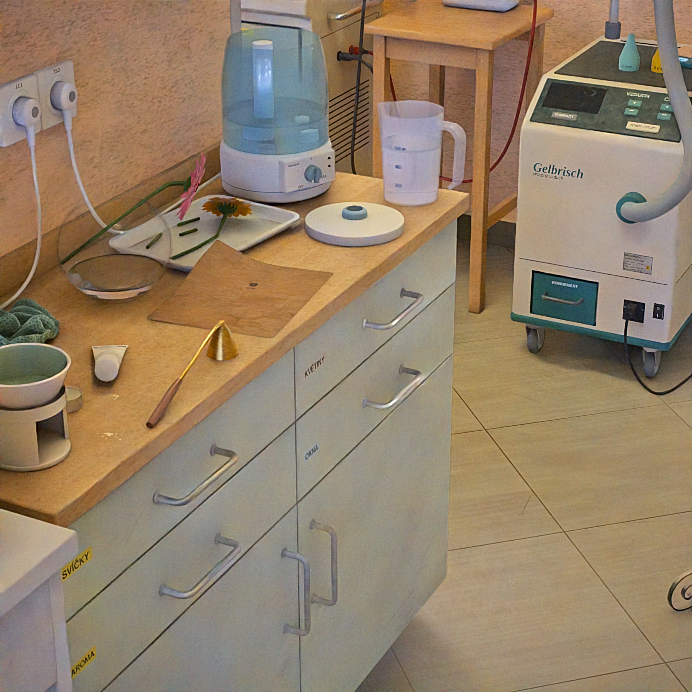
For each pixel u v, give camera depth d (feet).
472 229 13.195
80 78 7.211
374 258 7.336
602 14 13.608
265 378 6.606
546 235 12.129
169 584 6.199
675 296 11.917
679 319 12.192
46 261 7.173
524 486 10.831
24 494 5.371
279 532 7.025
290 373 6.813
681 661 9.014
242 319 6.694
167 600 6.210
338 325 7.165
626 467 11.070
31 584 4.858
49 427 5.740
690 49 12.549
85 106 7.289
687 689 8.777
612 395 12.090
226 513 6.523
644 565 9.928
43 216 7.162
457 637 9.232
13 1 6.670
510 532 10.289
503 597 9.608
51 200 7.193
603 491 10.768
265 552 6.934
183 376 6.024
